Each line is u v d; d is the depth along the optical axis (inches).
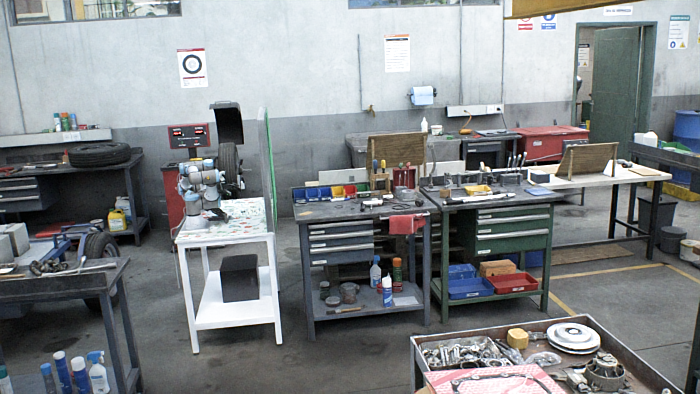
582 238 200.99
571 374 59.45
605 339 67.04
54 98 217.32
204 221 131.58
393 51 233.97
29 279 94.84
